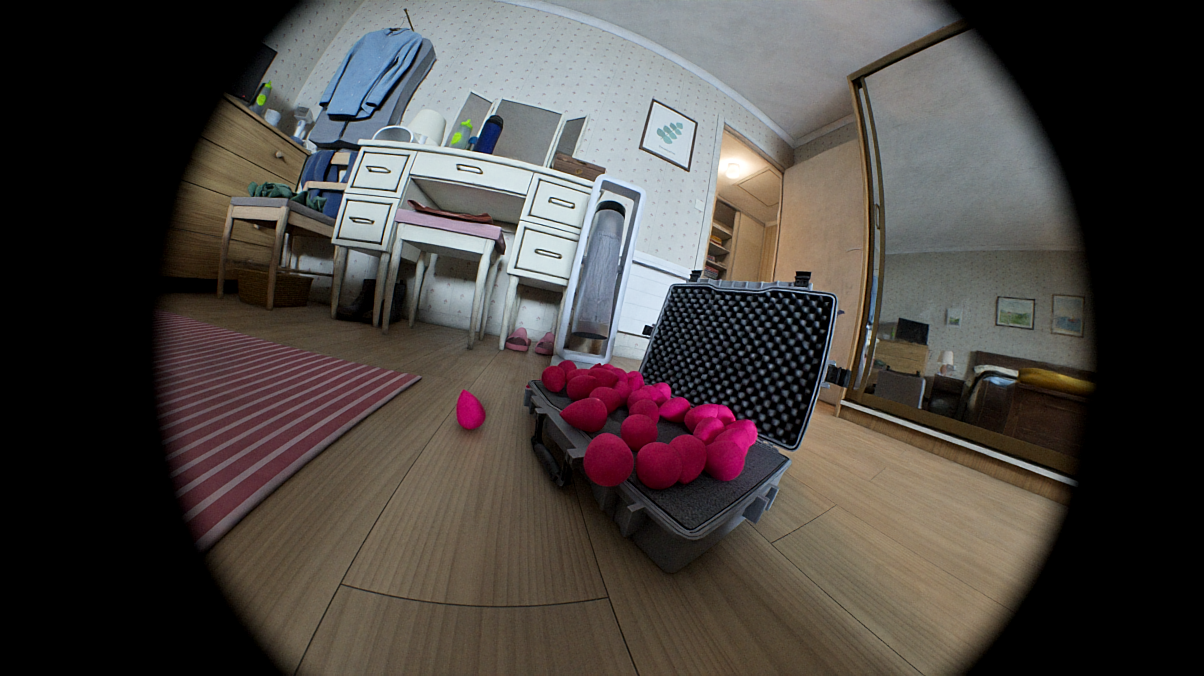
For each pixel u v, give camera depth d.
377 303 0.706
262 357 0.207
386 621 0.062
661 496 0.197
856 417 0.850
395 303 0.886
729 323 0.480
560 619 0.108
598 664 0.082
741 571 0.165
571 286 0.782
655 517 0.169
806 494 0.300
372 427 0.228
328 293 0.847
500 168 0.758
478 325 1.203
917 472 0.368
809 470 0.384
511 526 0.179
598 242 0.809
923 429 0.553
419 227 0.646
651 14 0.906
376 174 0.581
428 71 0.777
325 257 0.811
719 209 3.660
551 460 0.273
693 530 0.157
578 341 1.057
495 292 1.217
